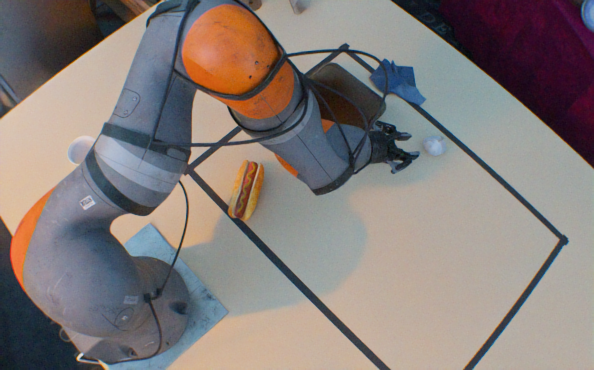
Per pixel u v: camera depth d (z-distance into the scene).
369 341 1.044
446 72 1.337
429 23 2.444
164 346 1.000
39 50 1.723
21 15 1.547
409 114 1.277
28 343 1.767
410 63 1.346
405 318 1.064
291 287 1.091
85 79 1.315
